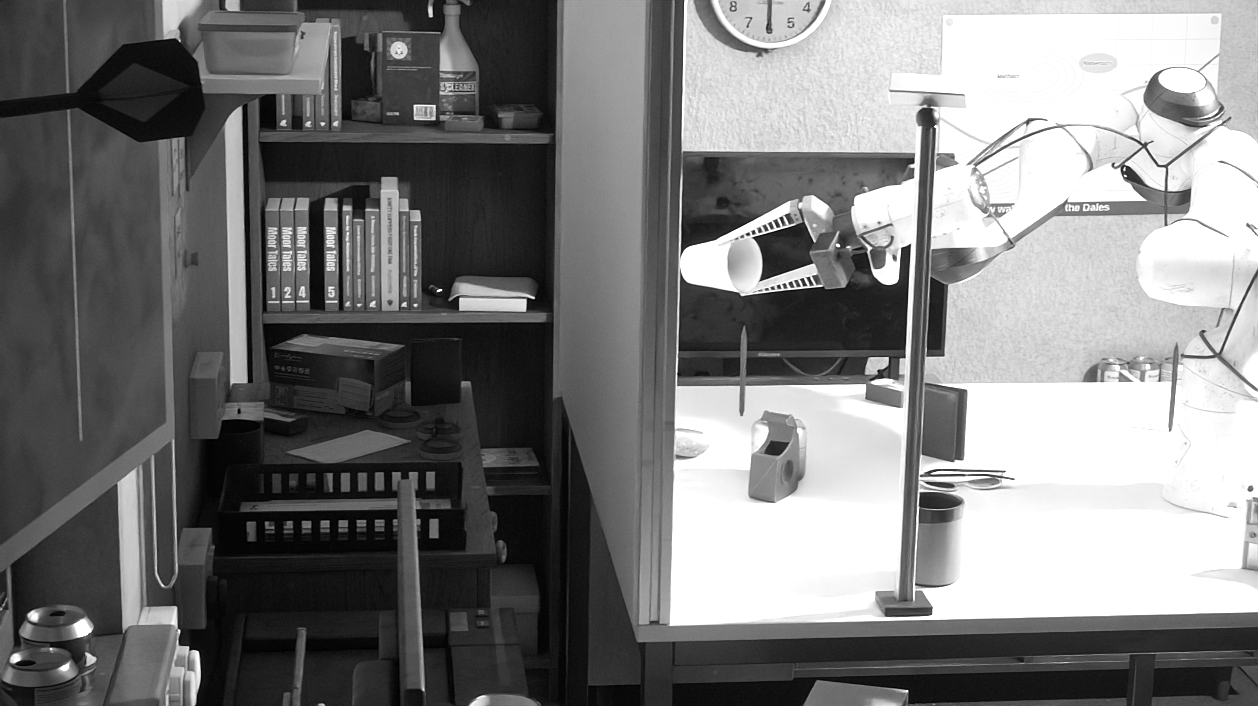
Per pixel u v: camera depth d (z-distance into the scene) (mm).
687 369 4885
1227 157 3394
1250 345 3248
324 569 3150
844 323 4727
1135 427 3720
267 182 4686
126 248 1163
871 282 4714
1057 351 5029
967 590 2944
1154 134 3481
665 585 2781
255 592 3148
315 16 4622
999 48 4851
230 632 3157
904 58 4830
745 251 3438
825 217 3329
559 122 4500
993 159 4906
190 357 3191
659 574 2779
